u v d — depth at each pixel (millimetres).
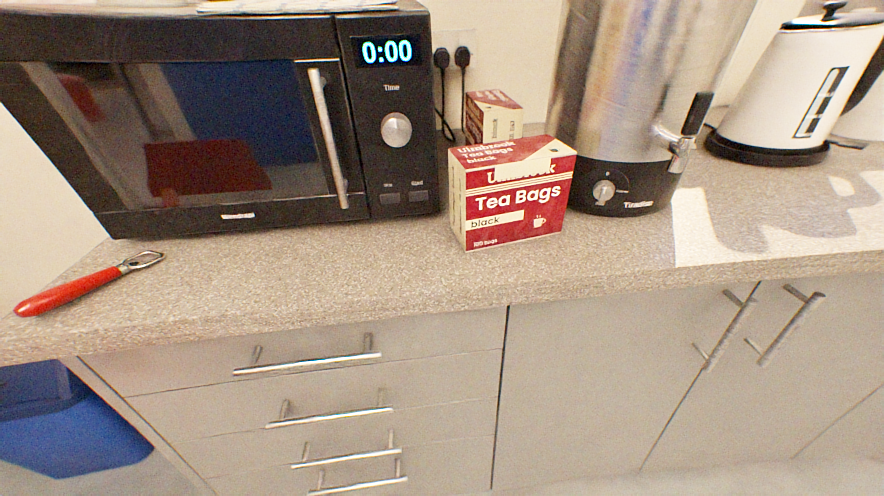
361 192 540
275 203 533
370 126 483
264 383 576
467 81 894
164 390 556
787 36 623
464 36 793
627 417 778
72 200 966
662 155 506
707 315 600
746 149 704
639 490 1053
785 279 565
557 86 539
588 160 533
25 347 423
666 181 538
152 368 526
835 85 621
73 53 409
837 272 505
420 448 760
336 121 474
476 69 880
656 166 515
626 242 515
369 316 459
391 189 541
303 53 426
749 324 625
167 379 543
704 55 436
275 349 533
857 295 604
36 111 438
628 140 495
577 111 513
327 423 664
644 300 562
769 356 609
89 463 1126
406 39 428
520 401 696
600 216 574
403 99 468
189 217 532
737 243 505
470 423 724
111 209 513
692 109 425
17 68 414
